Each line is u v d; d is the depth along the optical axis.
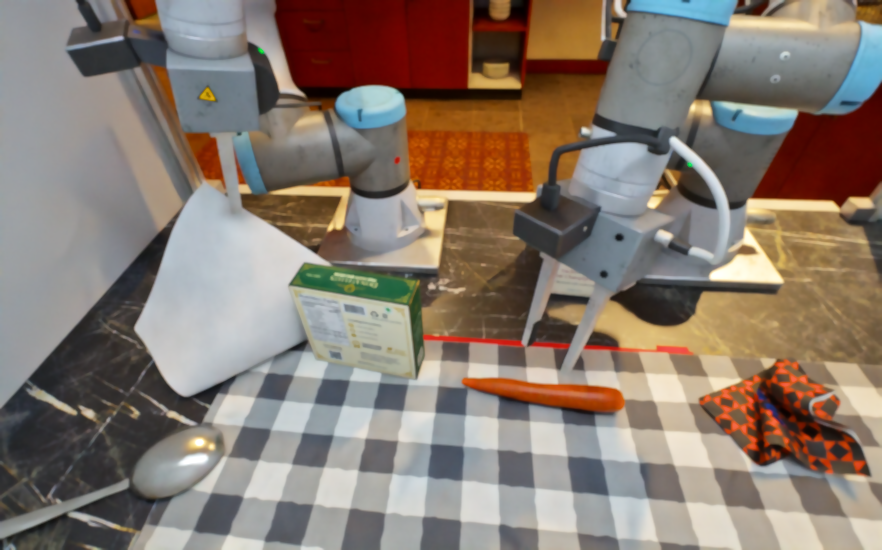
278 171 0.528
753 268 0.597
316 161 0.536
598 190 0.327
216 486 0.421
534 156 2.583
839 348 0.517
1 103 0.478
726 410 0.455
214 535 0.390
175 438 0.438
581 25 3.315
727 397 0.465
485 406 0.475
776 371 0.449
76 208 0.573
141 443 0.456
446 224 0.717
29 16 0.503
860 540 0.373
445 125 2.924
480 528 0.388
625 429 0.451
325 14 2.884
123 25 0.339
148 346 0.523
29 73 0.505
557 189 0.295
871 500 0.395
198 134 2.937
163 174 0.728
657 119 0.292
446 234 0.698
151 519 0.402
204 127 0.367
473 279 0.621
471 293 0.601
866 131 1.267
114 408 0.487
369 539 0.384
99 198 0.607
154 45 0.342
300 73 3.174
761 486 0.407
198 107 0.354
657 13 0.269
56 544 0.390
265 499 0.411
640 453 0.432
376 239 0.632
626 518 0.390
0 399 0.491
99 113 0.601
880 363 0.500
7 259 0.491
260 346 0.498
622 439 0.443
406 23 2.869
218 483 0.423
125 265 0.658
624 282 0.338
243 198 0.793
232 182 0.452
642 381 0.491
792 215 0.707
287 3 2.863
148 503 0.413
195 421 0.473
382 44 2.975
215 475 0.429
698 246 0.590
